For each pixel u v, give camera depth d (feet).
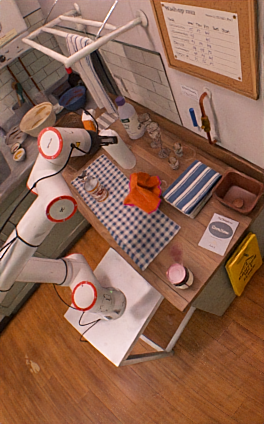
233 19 1.906
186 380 4.259
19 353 4.139
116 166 3.908
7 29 3.245
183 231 3.243
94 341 2.756
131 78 3.812
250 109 2.717
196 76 2.741
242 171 3.725
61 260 2.645
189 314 4.744
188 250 3.089
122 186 3.665
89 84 3.041
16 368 3.881
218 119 3.237
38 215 1.550
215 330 4.913
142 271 2.920
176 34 2.421
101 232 3.226
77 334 4.669
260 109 2.622
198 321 5.027
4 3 2.947
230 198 3.508
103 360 4.379
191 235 3.209
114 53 3.549
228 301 4.916
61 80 5.452
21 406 3.313
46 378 3.903
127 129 4.027
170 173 3.795
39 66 4.783
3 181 4.607
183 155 3.993
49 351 4.319
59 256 5.682
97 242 6.113
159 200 3.443
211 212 3.400
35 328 4.604
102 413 3.638
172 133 4.288
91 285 2.613
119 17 2.828
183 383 4.218
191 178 3.528
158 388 4.120
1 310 4.158
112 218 3.346
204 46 2.331
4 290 1.459
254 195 3.523
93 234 6.247
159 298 3.173
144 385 4.136
